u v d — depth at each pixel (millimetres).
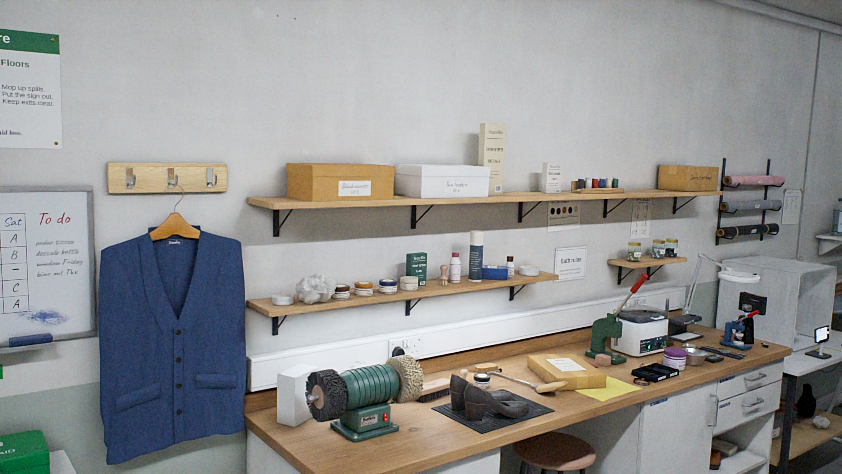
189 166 2074
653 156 3447
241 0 2125
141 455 2112
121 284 1951
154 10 1980
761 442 3380
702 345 3259
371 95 2440
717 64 3680
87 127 1913
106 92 1931
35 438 1844
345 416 2160
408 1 2484
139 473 2115
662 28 3366
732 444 3421
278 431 2145
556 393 2559
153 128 2017
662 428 2743
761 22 3886
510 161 2875
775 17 3921
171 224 2025
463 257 2786
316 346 2405
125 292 1961
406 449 2050
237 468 2308
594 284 3295
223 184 2143
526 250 2995
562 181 3077
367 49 2408
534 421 2291
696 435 2901
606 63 3155
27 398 1906
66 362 1954
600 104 3165
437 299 2732
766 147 4084
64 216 1898
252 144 2202
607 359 2894
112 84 1938
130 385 2004
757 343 3326
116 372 1973
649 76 3352
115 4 1917
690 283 3781
